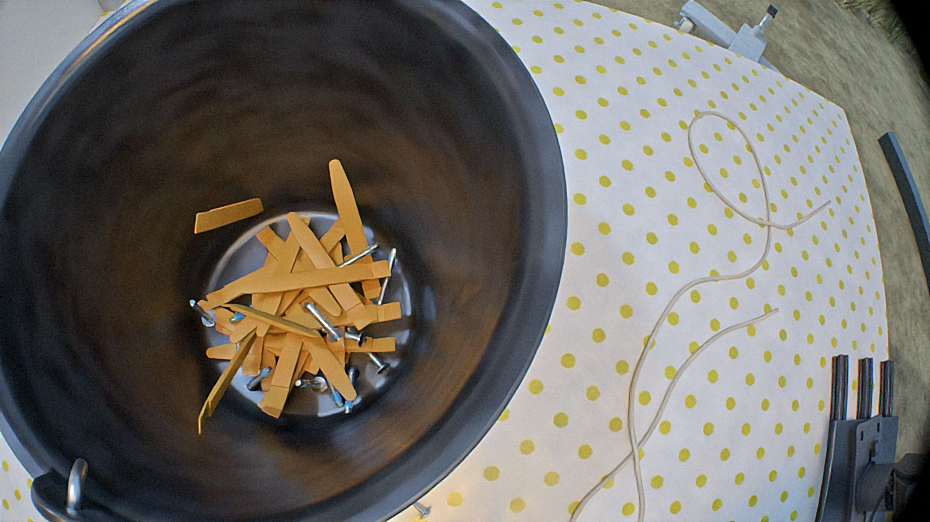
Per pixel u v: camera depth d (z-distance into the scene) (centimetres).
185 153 32.5
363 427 28.7
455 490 38.6
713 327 44.2
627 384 42.1
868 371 41.1
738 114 53.8
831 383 42.5
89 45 20.6
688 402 41.7
